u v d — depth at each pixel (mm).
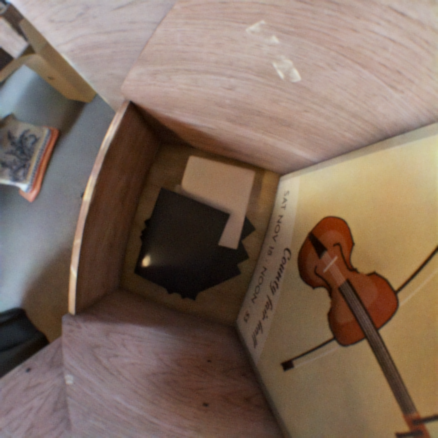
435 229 74
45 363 117
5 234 764
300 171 326
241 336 333
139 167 362
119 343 219
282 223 342
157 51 132
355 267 149
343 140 192
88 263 259
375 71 80
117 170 285
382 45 56
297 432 93
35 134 645
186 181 379
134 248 408
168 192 361
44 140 721
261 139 280
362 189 167
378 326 96
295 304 222
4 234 763
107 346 199
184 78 174
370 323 106
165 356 232
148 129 340
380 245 127
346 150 210
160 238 365
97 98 807
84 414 77
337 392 93
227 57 129
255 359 248
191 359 244
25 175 671
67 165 786
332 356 125
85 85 691
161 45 123
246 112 217
